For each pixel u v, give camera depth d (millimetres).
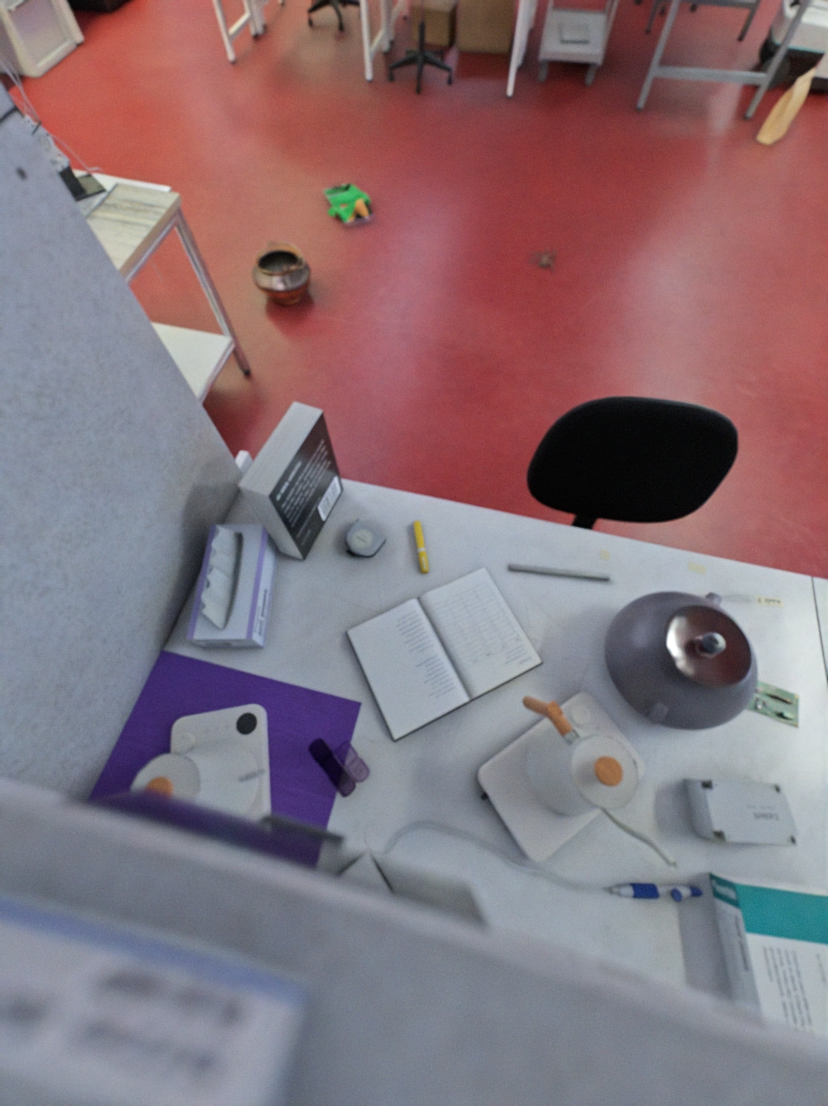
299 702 784
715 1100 143
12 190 445
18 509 511
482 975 155
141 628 758
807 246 2752
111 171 3124
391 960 156
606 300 2571
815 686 795
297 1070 146
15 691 558
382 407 2237
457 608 844
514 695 790
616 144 3261
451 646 810
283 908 162
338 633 837
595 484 1076
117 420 616
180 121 3405
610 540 917
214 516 901
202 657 819
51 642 591
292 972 155
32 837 172
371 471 2076
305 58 3831
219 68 3750
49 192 477
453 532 925
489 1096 143
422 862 687
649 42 3905
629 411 903
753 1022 162
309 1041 148
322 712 777
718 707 661
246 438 2160
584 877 679
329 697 788
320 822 708
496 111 3470
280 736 761
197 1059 111
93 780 726
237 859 176
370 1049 147
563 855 690
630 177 3088
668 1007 152
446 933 159
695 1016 152
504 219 2902
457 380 2312
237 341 2174
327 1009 151
